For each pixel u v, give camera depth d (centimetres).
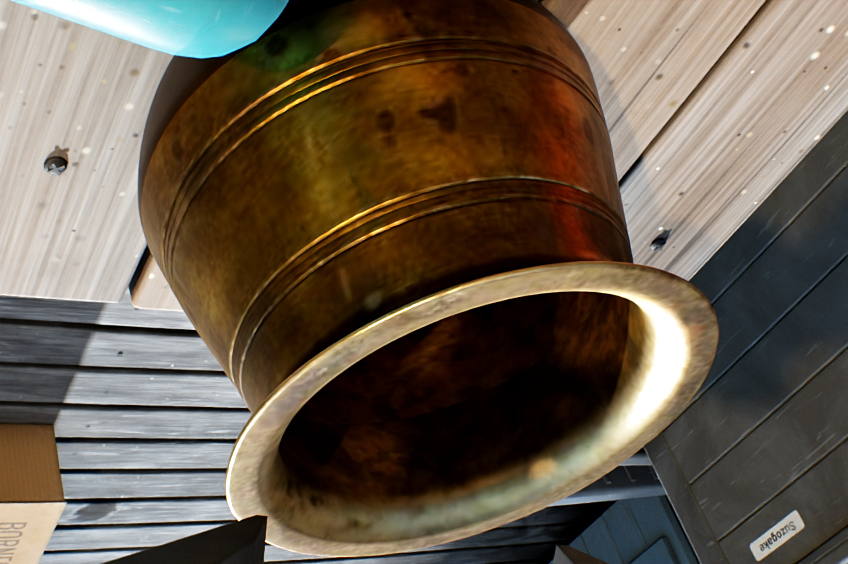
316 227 23.6
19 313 144.6
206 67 25.8
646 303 23.8
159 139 26.7
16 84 28.9
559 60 27.0
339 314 23.0
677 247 46.4
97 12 18.3
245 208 24.6
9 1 26.8
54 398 162.2
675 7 34.8
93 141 31.5
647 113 38.6
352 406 32.1
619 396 28.7
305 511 27.0
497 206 23.5
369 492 29.2
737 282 170.9
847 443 151.3
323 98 24.3
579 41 34.7
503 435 30.9
